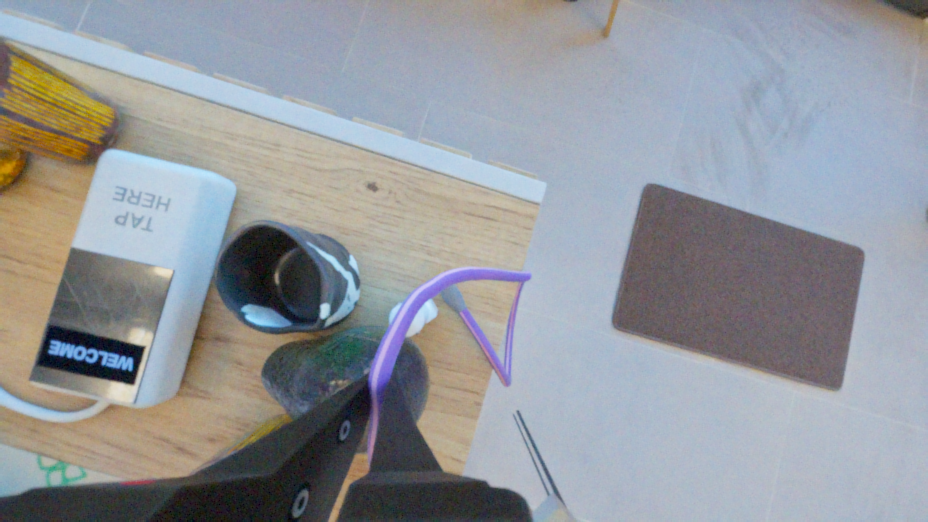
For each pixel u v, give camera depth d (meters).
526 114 1.033
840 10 1.135
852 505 1.009
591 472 0.966
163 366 0.186
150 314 0.182
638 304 0.999
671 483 0.979
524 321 0.986
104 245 0.183
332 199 0.223
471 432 0.218
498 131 1.024
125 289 0.182
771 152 1.077
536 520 0.206
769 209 1.062
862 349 1.048
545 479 0.957
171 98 0.221
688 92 1.075
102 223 0.184
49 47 0.219
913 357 1.057
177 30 0.984
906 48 1.141
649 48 1.077
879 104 1.117
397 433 0.075
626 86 1.062
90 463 0.202
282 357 0.179
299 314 0.206
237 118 0.223
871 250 1.075
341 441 0.088
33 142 0.175
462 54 1.035
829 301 1.039
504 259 0.227
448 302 0.214
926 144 1.118
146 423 0.206
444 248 0.225
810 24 1.122
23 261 0.208
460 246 0.226
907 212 1.094
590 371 0.988
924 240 1.091
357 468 0.212
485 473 0.948
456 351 0.221
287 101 0.238
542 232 1.009
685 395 1.001
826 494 1.006
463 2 1.048
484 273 0.169
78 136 0.189
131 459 0.204
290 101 0.238
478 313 0.224
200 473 0.060
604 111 1.051
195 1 0.994
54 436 0.202
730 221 1.037
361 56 1.014
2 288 0.206
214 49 0.987
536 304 0.992
